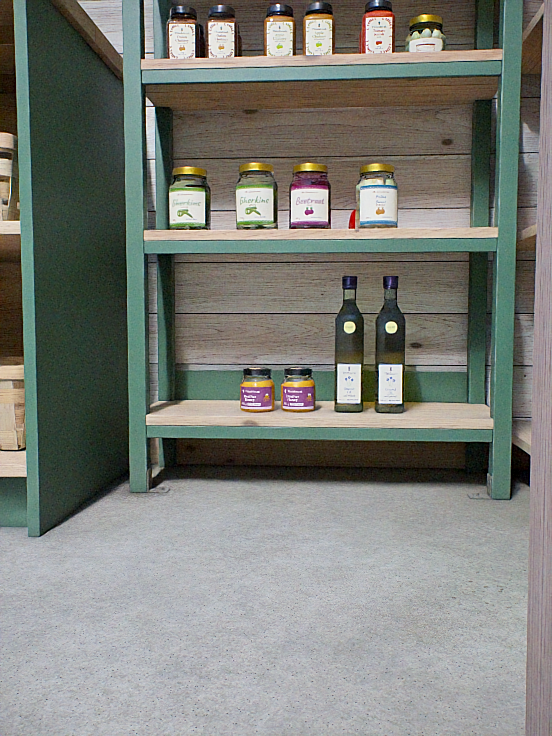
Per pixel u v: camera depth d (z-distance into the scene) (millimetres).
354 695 655
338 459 1650
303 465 1657
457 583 930
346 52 1598
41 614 833
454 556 1034
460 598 880
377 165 1367
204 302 1661
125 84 1352
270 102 1550
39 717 621
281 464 1660
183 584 925
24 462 1138
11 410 1214
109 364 1468
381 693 659
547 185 274
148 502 1333
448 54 1306
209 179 1641
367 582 932
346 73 1322
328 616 826
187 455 1676
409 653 737
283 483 1484
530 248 1527
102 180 1418
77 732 598
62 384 1212
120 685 673
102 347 1422
